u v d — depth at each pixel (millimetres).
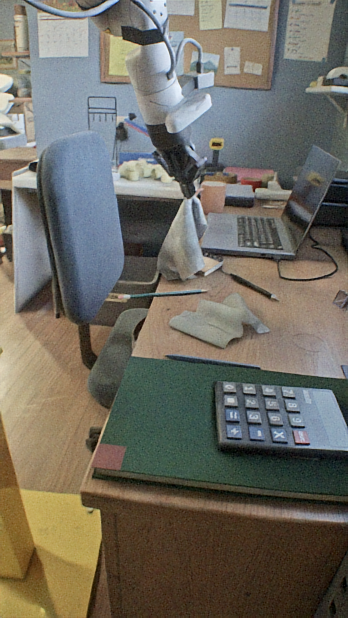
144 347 609
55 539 1063
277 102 2027
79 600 922
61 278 856
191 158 688
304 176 1104
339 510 375
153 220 2415
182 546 428
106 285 1049
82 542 1061
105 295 1041
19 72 2171
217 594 471
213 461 404
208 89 2045
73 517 1128
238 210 1366
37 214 2143
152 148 2223
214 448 419
